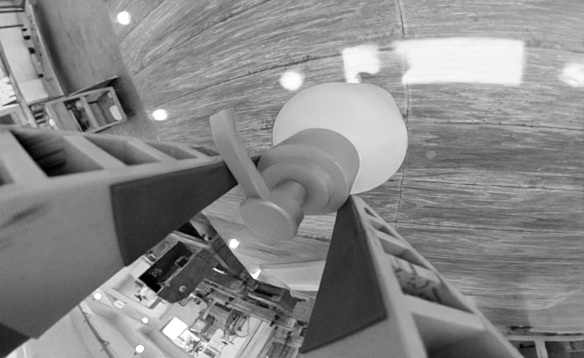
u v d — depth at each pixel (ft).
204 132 1.188
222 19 0.679
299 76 0.755
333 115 0.267
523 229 0.716
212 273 7.343
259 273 2.535
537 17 0.272
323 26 0.587
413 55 0.542
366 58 0.614
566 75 0.324
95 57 4.778
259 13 0.620
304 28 0.614
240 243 2.069
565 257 0.651
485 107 0.537
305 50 0.673
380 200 0.996
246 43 0.729
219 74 0.880
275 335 18.561
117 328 13.603
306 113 0.285
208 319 8.991
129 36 0.893
